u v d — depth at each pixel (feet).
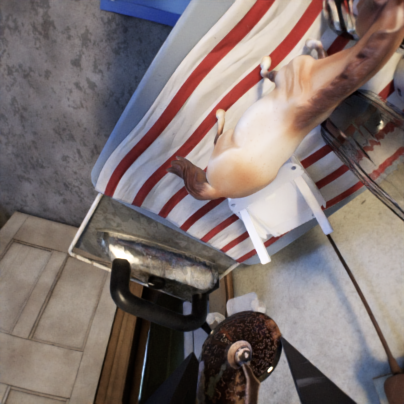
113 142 0.990
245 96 0.855
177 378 0.367
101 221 1.355
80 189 4.762
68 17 2.833
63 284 4.403
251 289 1.904
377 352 0.975
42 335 3.623
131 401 5.404
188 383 0.379
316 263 1.524
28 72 3.285
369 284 1.173
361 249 1.306
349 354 1.075
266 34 0.718
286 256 1.773
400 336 0.930
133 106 0.891
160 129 0.946
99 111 3.717
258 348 0.406
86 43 3.061
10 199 4.989
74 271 4.679
